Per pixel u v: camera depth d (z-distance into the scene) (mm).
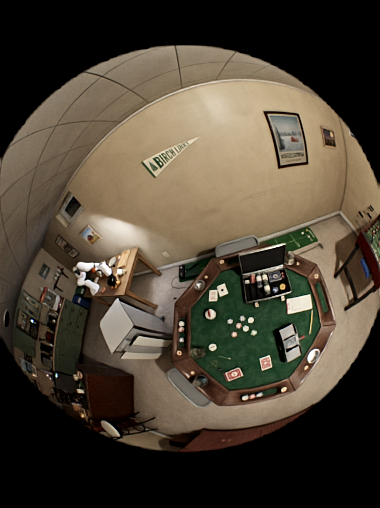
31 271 1561
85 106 172
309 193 1055
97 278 1963
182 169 1101
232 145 873
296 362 313
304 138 535
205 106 593
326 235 1152
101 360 1547
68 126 222
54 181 645
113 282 1431
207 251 2023
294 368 291
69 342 1624
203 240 1840
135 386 1055
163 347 1120
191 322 849
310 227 1409
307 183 963
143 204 1406
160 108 611
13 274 495
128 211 1473
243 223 1576
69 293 2626
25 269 1114
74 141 418
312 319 425
